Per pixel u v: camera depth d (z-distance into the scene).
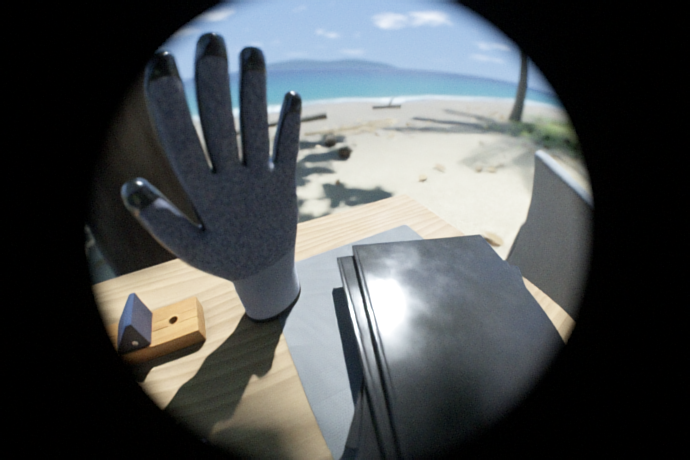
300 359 0.201
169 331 0.195
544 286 0.449
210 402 0.167
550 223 0.411
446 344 0.166
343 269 0.242
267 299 0.212
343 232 0.353
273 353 0.206
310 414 0.165
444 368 0.152
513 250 0.635
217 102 0.121
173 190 0.755
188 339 0.200
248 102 0.136
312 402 0.172
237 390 0.177
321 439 0.151
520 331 0.170
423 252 0.250
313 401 0.172
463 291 0.207
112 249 0.701
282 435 0.152
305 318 0.235
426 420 0.126
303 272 0.286
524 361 0.149
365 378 0.159
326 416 0.163
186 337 0.197
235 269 0.177
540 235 0.456
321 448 0.145
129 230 0.686
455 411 0.128
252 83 0.132
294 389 0.181
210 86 0.115
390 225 0.368
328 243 0.332
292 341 0.215
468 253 0.248
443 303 0.197
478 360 0.155
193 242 0.149
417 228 0.361
